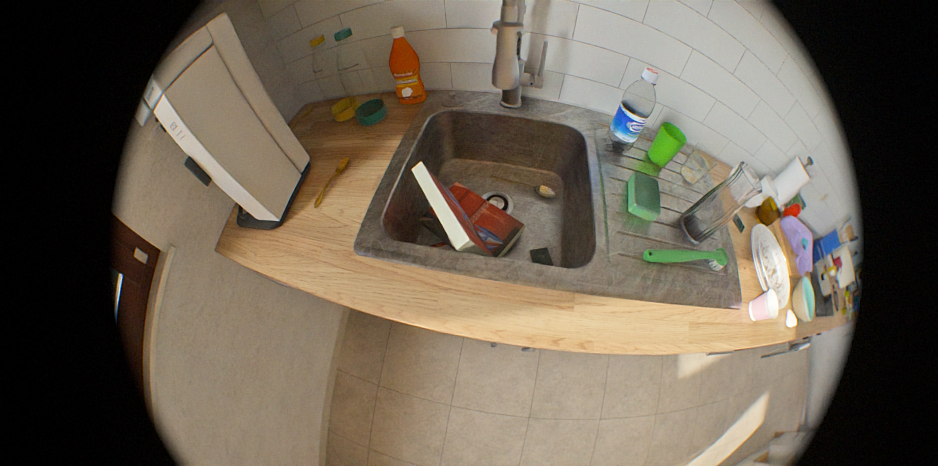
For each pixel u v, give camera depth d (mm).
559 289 366
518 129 570
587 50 414
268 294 638
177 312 244
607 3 288
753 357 1001
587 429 975
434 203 428
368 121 517
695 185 476
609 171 475
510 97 520
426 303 359
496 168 683
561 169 646
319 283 368
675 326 335
